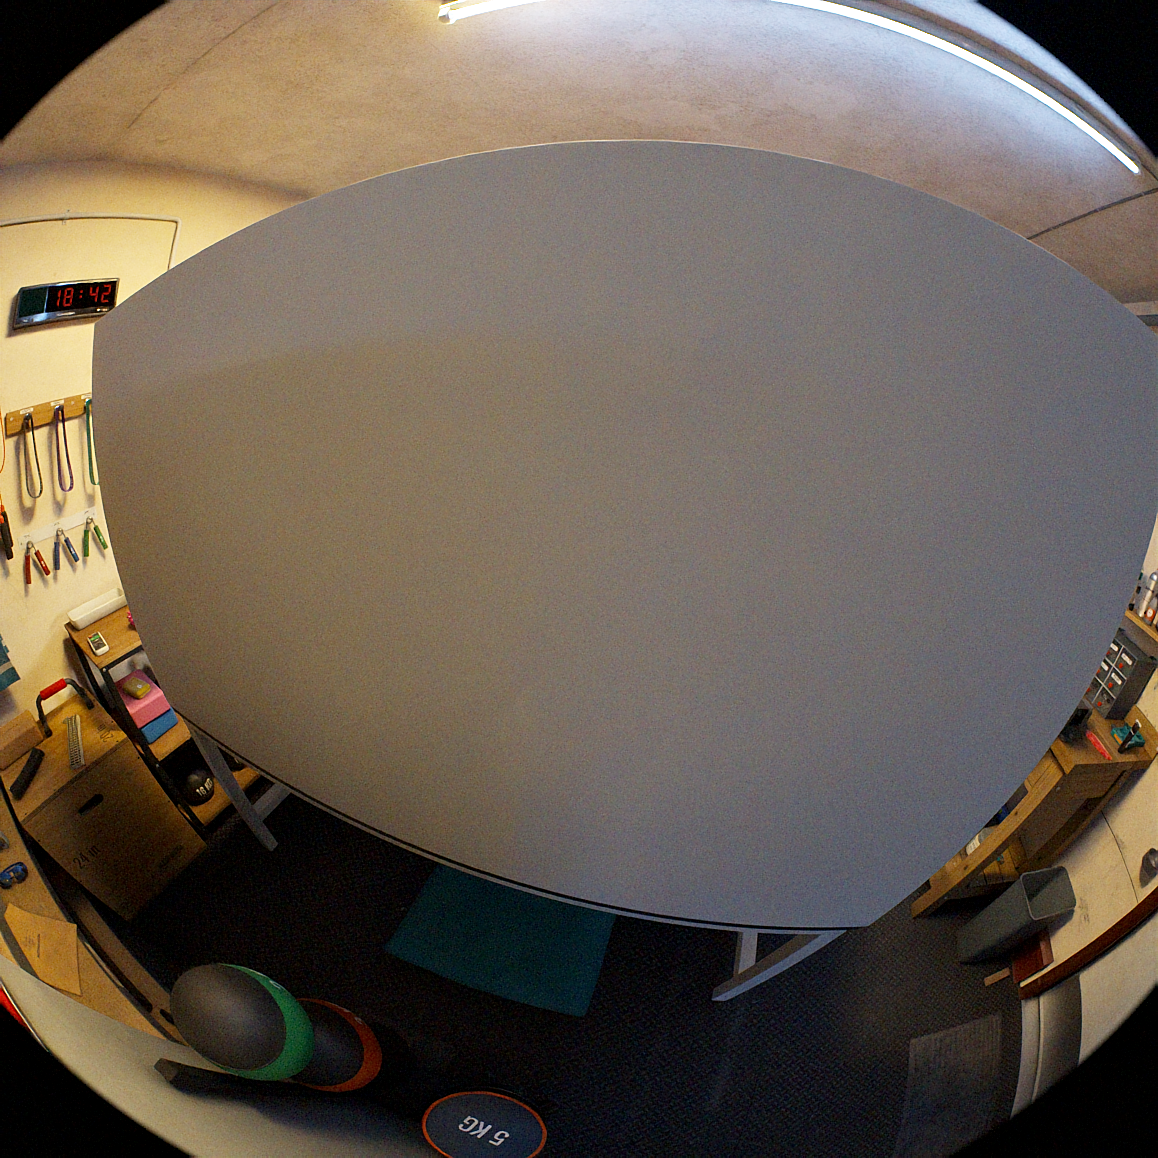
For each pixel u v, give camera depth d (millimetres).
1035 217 495
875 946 869
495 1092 341
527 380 311
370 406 352
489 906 1115
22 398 527
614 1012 783
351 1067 285
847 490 280
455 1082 511
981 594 271
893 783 358
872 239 200
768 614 331
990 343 200
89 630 829
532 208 254
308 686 536
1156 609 539
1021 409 208
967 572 269
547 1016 764
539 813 504
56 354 594
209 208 858
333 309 323
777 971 632
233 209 957
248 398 385
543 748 452
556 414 316
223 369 381
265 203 1073
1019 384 202
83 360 706
